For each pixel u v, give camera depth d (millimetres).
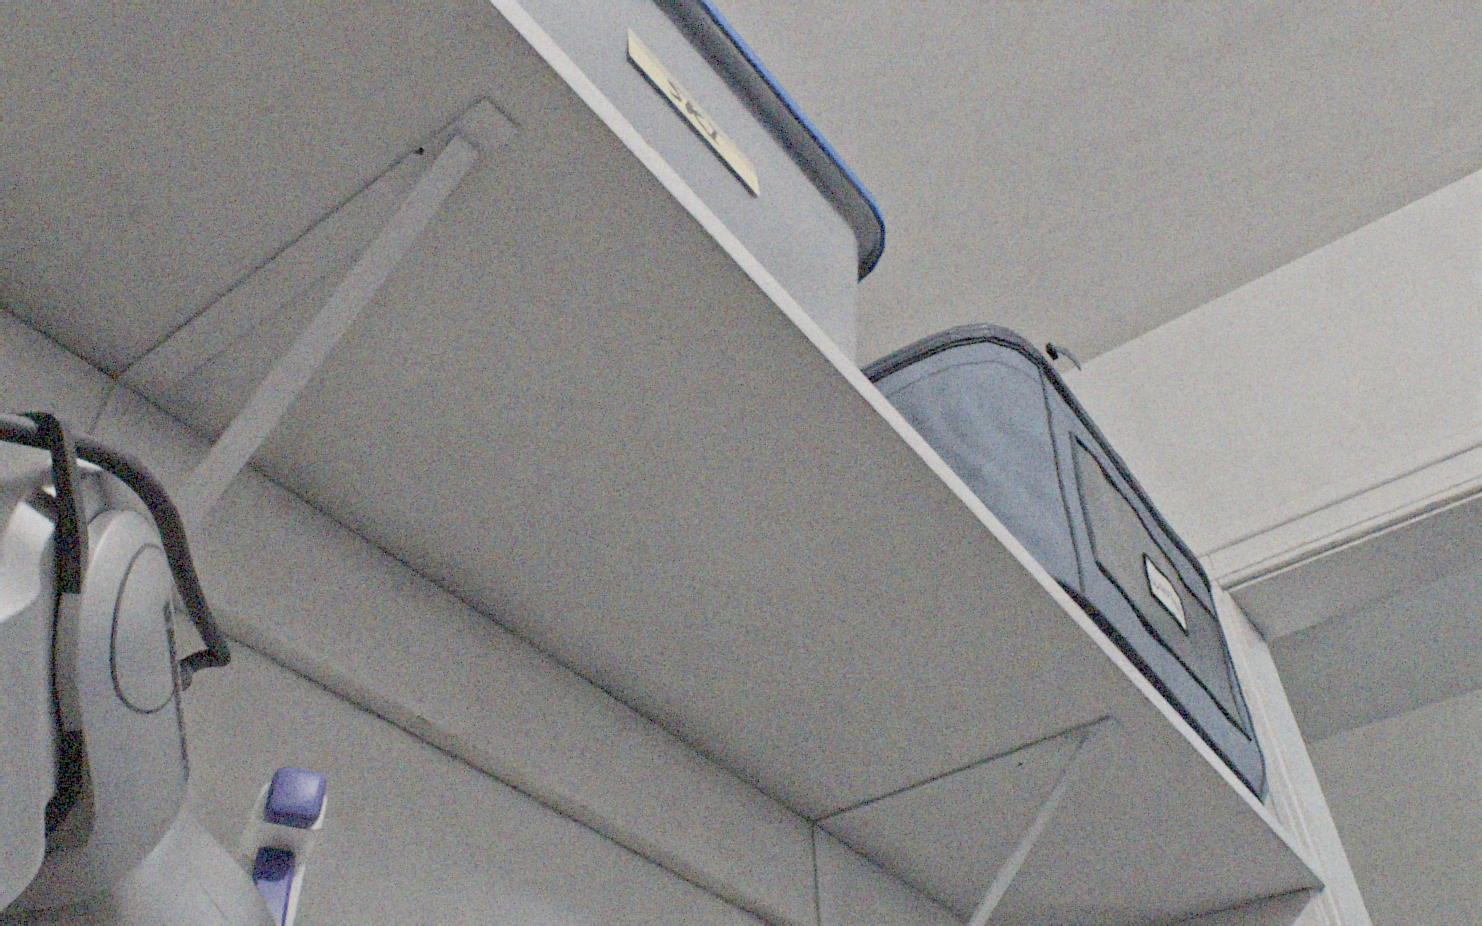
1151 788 962
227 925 226
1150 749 917
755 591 760
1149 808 987
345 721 668
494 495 688
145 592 190
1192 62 1307
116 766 189
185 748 211
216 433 646
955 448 859
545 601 763
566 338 603
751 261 587
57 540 176
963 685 845
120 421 603
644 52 645
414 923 649
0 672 144
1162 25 1275
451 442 656
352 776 656
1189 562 1130
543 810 767
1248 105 1347
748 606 771
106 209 541
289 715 640
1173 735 903
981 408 871
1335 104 1348
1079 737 895
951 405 881
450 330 598
